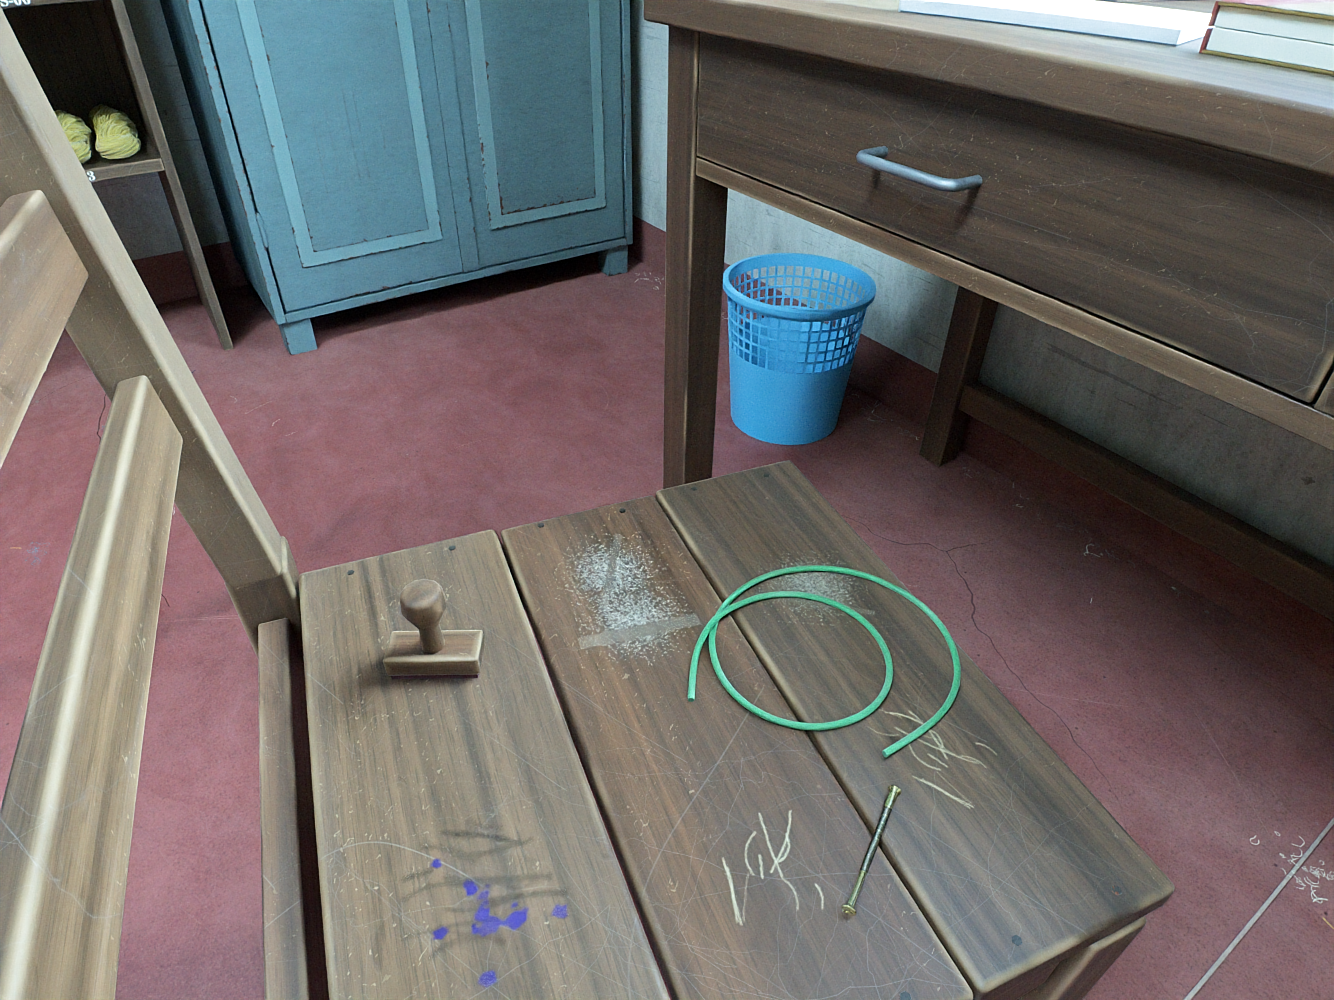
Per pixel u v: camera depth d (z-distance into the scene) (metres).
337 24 1.472
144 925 0.785
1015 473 1.405
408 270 1.804
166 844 0.855
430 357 1.758
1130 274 0.493
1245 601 1.134
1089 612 1.158
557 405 1.602
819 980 0.347
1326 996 0.739
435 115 1.664
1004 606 1.167
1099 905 0.373
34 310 0.313
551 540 0.583
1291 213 0.410
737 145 0.759
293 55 1.458
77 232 0.374
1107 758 0.960
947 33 0.524
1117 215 0.487
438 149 1.703
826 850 0.396
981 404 1.332
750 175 0.758
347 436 1.504
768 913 0.371
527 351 1.785
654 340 1.835
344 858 0.389
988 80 0.504
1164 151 0.452
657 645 0.504
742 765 0.435
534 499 1.357
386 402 1.604
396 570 0.555
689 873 0.386
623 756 0.439
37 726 0.243
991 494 1.384
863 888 0.381
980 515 1.337
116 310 0.400
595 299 2.013
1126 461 1.169
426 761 0.434
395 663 0.468
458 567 0.558
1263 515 1.075
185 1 1.341
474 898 0.374
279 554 0.531
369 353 1.771
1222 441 1.089
